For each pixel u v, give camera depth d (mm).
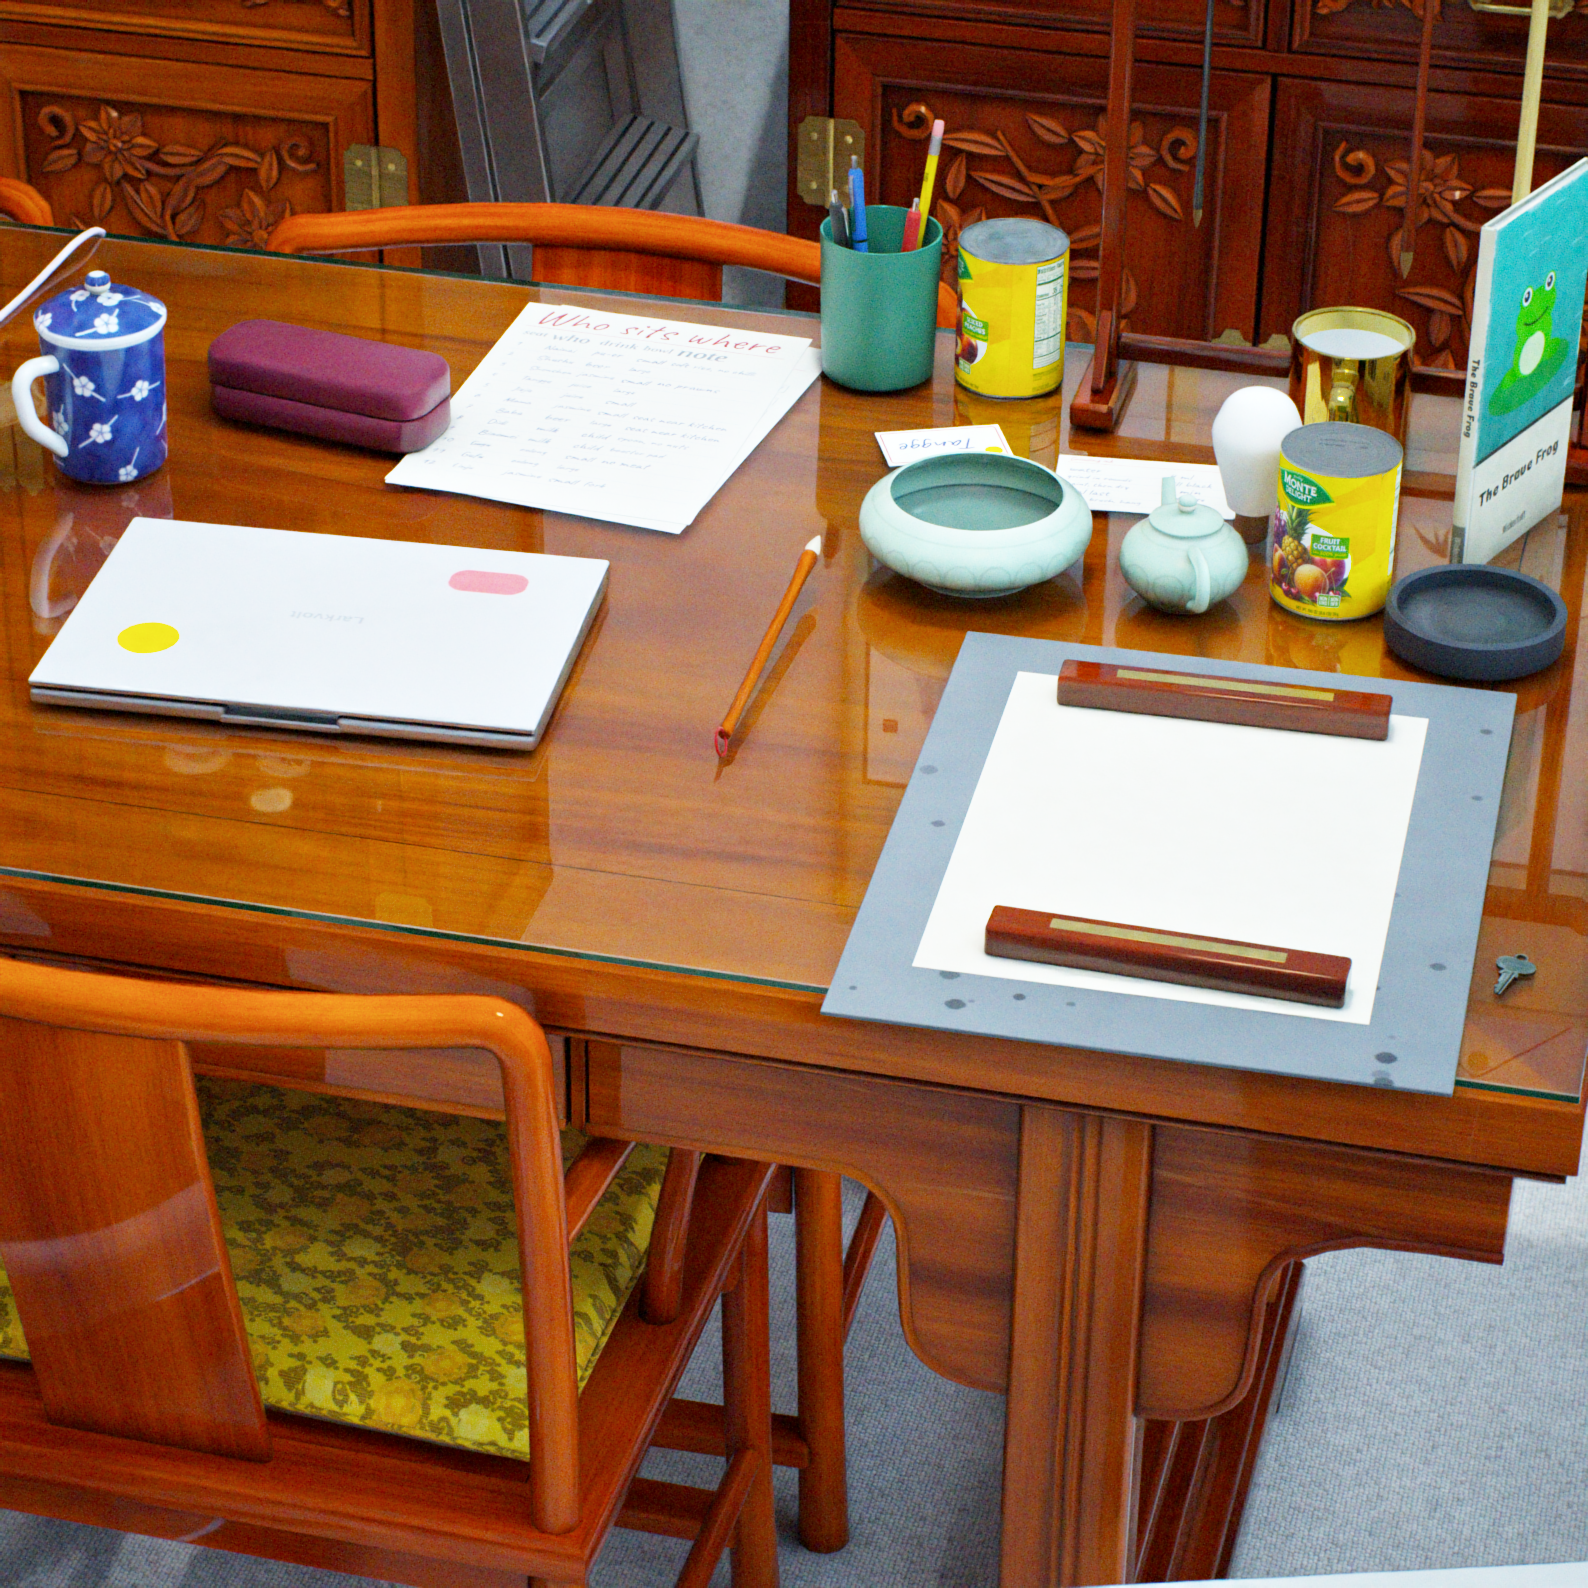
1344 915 2509
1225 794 2622
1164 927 2497
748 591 2853
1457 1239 2473
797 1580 3282
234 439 3033
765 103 4474
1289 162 3935
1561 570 2887
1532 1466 3402
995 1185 2532
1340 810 2608
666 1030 2484
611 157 4336
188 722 2703
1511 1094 2376
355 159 4163
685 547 2904
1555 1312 3567
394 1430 2718
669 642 2794
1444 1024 2416
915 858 2558
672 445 3014
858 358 3076
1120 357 3066
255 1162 2919
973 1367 2601
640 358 3131
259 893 2536
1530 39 2857
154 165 4224
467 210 3382
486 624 2759
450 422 3041
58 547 2896
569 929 2507
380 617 2765
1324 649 2795
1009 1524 2634
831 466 3006
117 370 2910
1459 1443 3425
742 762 2668
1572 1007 2448
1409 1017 2422
